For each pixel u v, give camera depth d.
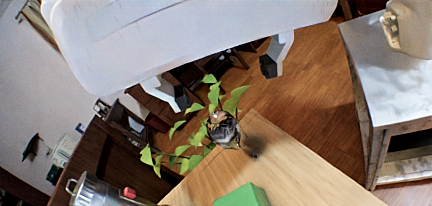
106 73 0.095
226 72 2.058
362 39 0.353
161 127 2.012
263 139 0.266
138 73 0.102
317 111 0.951
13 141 1.357
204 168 0.307
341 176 0.157
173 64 0.106
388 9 0.274
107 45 0.084
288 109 1.111
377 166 0.338
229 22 0.097
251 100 1.423
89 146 0.394
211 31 0.098
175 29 0.091
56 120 1.641
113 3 0.073
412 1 0.171
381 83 0.261
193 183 0.298
